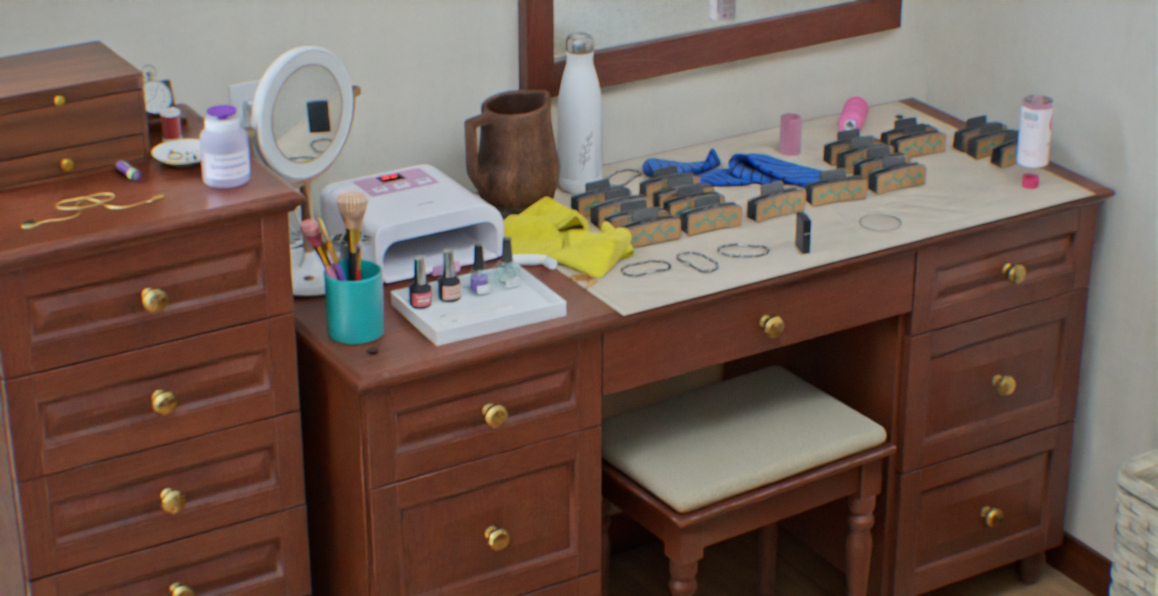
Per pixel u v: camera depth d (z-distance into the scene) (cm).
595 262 324.5
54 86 290.3
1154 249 356.6
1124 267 363.7
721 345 327.4
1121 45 352.8
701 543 334.5
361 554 312.1
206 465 301.8
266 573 313.7
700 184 344.5
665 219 335.0
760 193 344.2
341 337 304.0
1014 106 378.4
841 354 363.1
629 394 388.6
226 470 303.2
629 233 331.2
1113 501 379.0
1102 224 365.9
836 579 392.0
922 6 390.3
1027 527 380.0
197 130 311.8
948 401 357.2
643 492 336.4
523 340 306.6
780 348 378.6
